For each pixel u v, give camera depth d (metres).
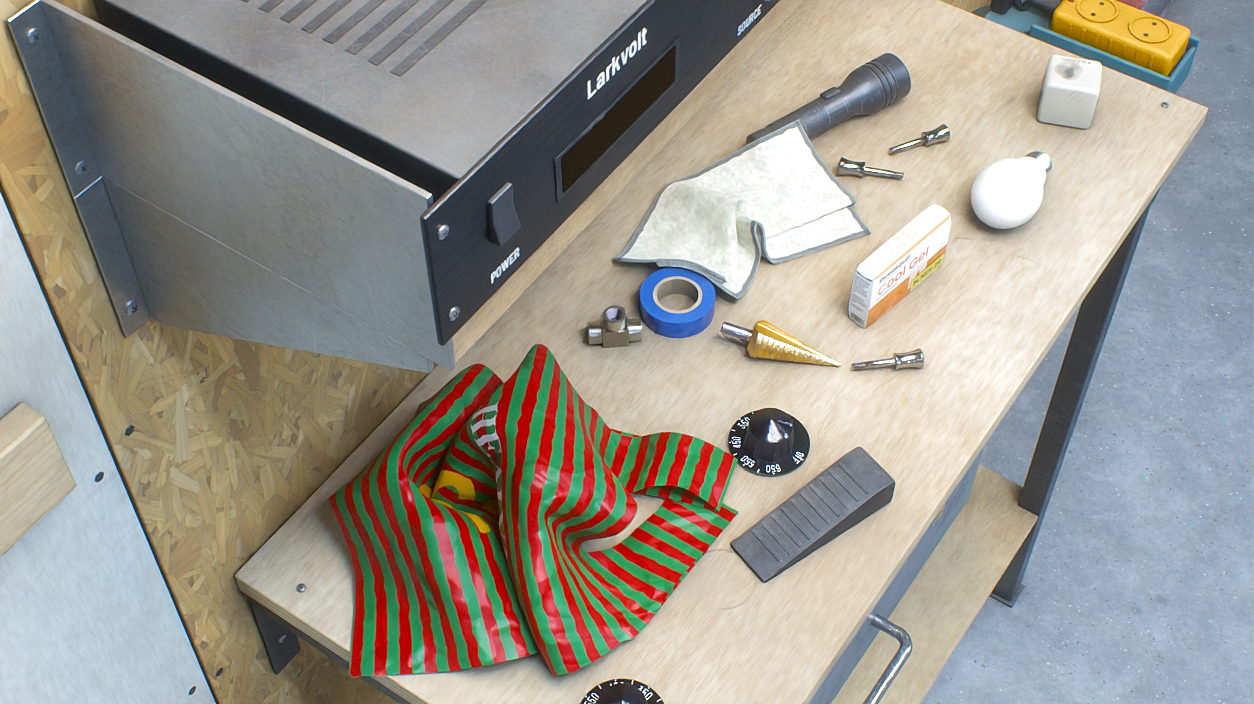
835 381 1.333
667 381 1.336
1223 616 2.169
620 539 1.241
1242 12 2.933
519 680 1.169
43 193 0.885
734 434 1.297
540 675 1.171
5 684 1.052
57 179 0.889
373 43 0.800
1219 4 2.947
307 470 1.254
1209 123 2.755
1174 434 2.355
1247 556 2.226
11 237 0.878
